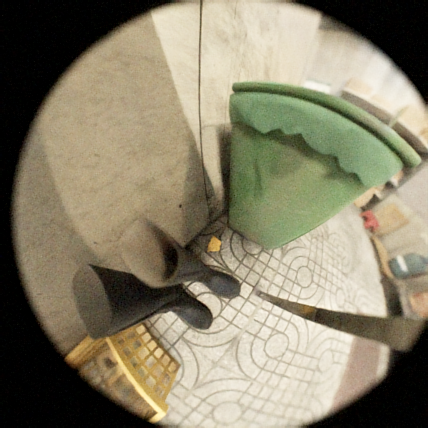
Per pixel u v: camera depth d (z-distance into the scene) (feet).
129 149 0.291
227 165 1.211
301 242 1.775
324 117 0.213
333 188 0.420
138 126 0.257
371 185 0.227
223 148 0.939
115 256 0.436
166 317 0.758
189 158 0.686
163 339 0.542
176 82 0.215
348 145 0.218
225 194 1.678
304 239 1.828
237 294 1.032
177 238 1.144
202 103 0.422
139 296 0.348
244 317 0.924
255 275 1.331
